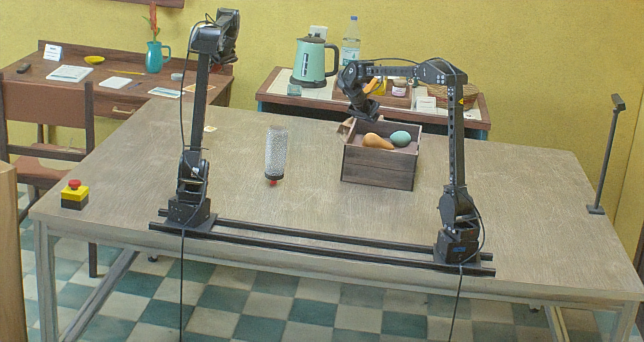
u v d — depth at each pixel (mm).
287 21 4016
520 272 2310
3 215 2289
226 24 2611
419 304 3581
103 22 4077
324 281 3688
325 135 3288
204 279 3561
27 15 4093
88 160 2721
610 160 4097
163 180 2647
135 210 2400
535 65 3994
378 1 3962
